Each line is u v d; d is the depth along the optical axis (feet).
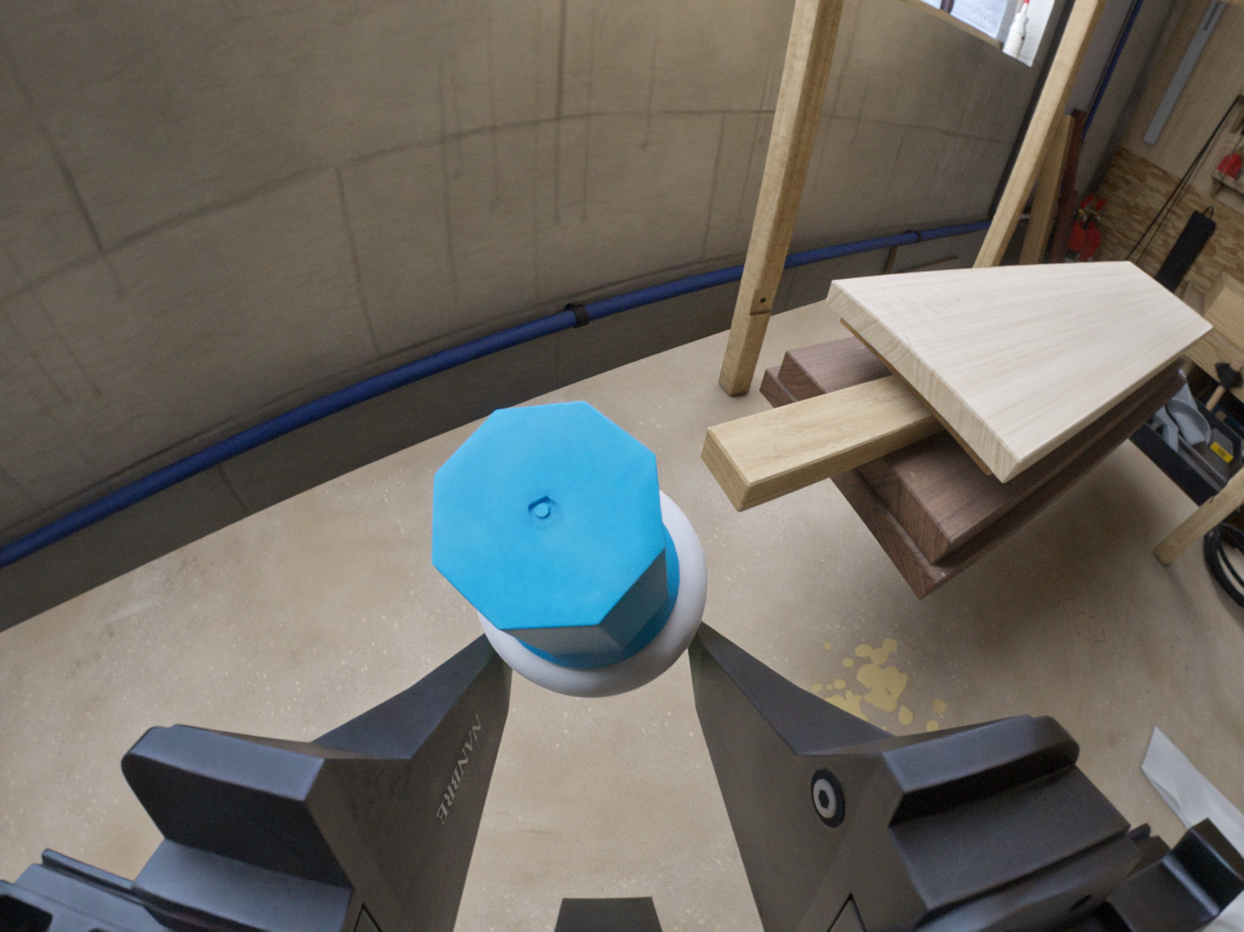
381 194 1.384
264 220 1.206
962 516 0.773
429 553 1.275
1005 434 0.653
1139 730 0.962
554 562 0.174
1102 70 3.237
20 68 0.561
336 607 1.143
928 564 0.793
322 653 1.059
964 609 1.250
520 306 2.002
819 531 1.407
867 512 0.905
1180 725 0.953
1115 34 2.916
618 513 0.180
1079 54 1.134
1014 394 0.722
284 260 1.327
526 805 0.901
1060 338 0.889
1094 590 1.289
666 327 2.564
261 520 1.275
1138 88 4.214
